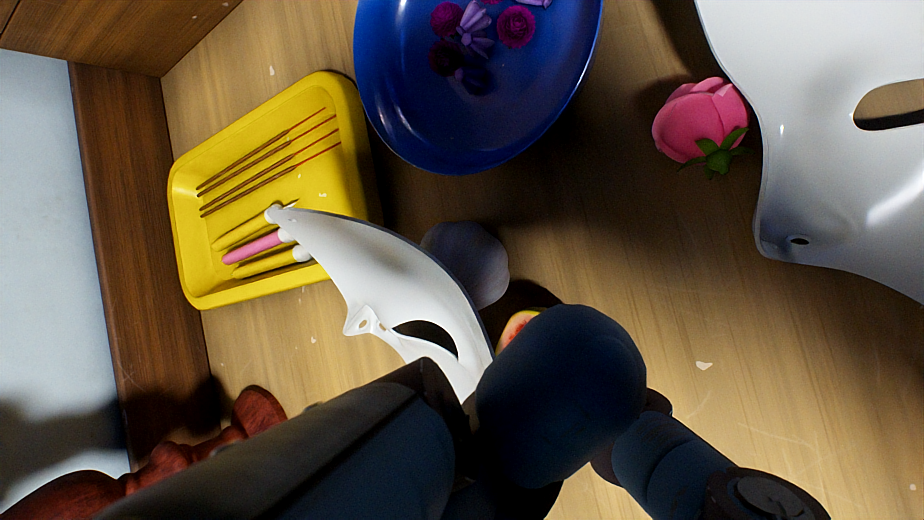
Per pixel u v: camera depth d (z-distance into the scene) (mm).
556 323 69
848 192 170
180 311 427
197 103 428
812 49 173
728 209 204
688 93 182
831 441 187
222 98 406
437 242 231
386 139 254
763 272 198
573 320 69
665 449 90
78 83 405
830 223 179
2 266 350
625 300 229
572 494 249
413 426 50
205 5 377
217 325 427
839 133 163
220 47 405
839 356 185
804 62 173
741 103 177
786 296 194
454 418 66
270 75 369
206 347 439
